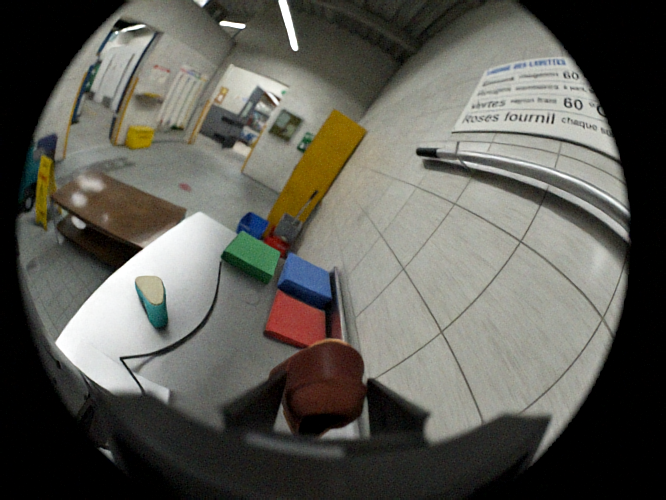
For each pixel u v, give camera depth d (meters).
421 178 0.545
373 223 0.714
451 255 0.319
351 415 0.066
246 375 0.301
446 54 0.769
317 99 3.555
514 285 0.172
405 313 0.356
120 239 0.675
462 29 0.607
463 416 0.125
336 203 1.454
